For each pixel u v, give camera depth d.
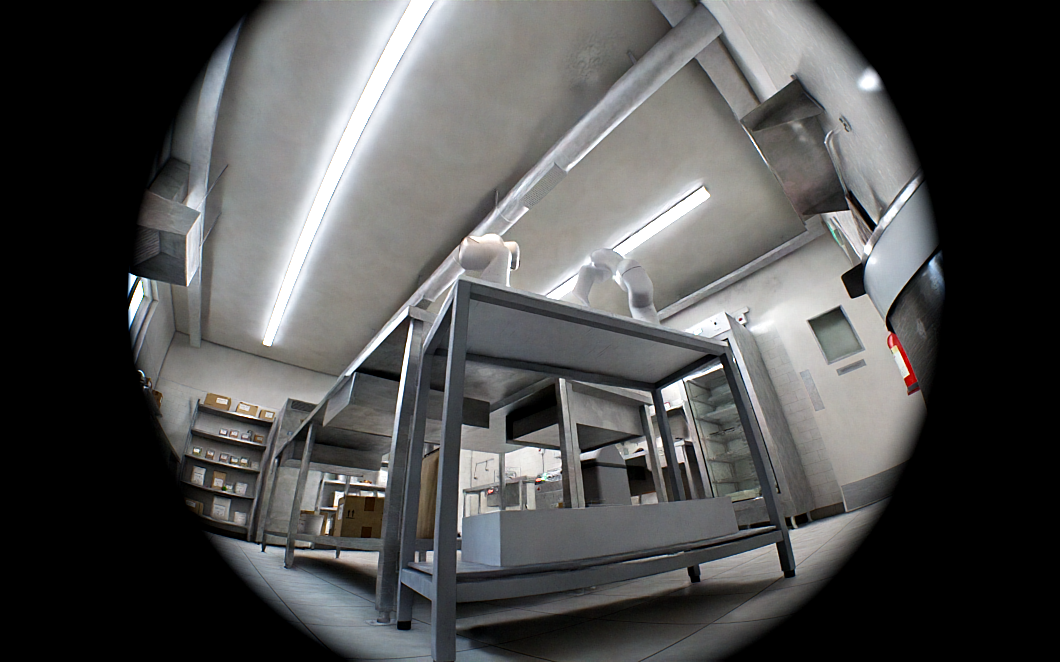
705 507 0.890
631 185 3.158
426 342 1.082
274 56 2.039
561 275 4.170
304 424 2.177
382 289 4.199
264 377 5.360
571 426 1.556
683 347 1.144
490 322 1.007
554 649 0.551
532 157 2.875
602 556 0.712
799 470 2.886
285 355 5.469
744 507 2.666
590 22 2.074
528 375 1.691
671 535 0.800
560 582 0.577
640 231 3.603
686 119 2.647
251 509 4.363
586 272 1.707
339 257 3.697
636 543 0.751
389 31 2.033
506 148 2.795
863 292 0.375
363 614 0.809
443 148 2.758
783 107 1.265
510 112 2.552
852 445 2.672
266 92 2.230
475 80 2.344
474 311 0.955
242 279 3.869
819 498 2.810
